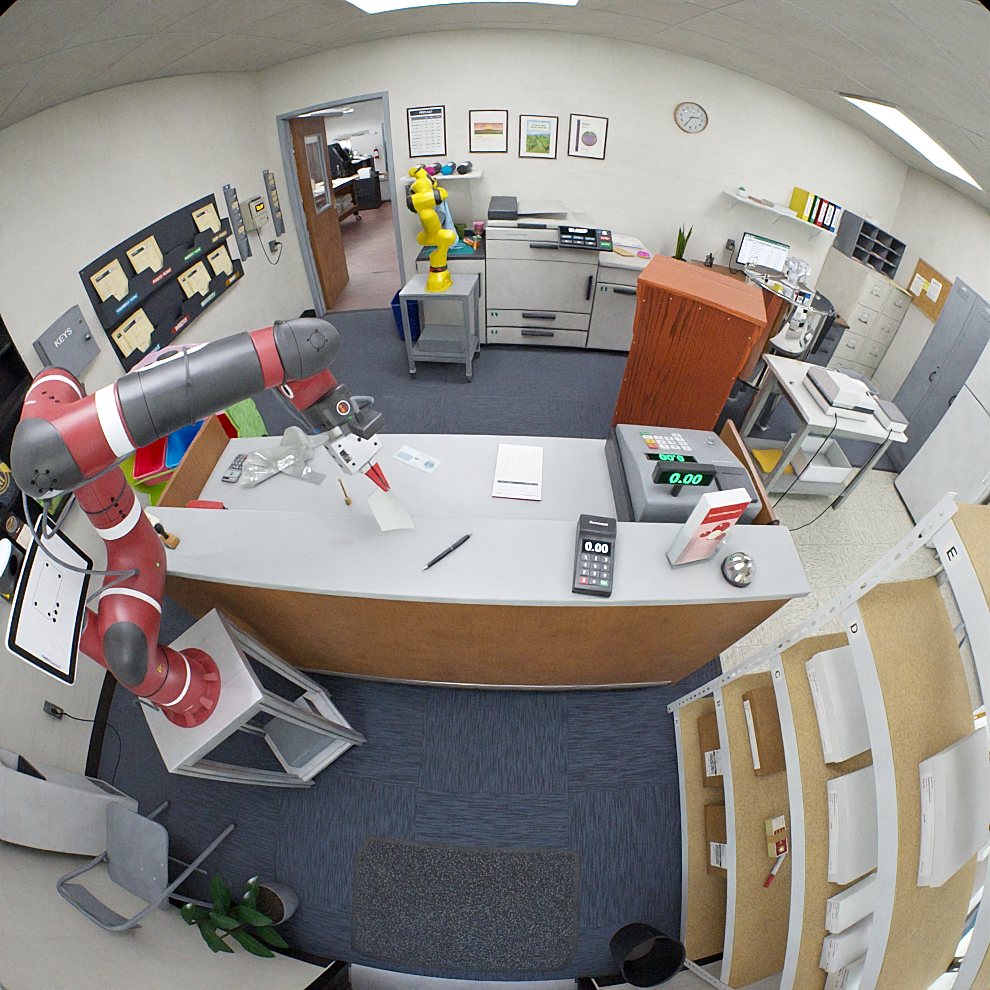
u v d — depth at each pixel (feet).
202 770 2.402
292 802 4.299
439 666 4.309
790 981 1.039
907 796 1.211
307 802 4.330
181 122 4.116
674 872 3.738
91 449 1.012
